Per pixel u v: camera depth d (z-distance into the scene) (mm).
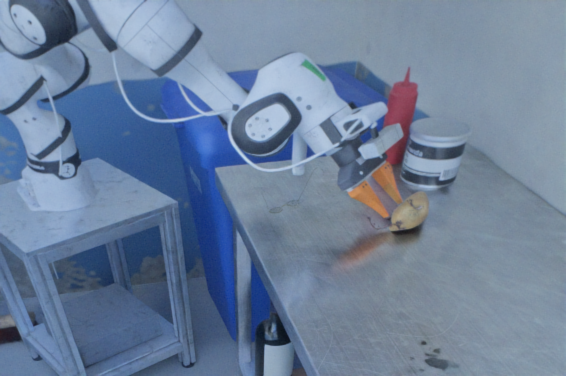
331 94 944
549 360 790
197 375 1960
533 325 845
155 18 891
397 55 1566
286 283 939
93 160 1688
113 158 1920
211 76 1021
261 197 1156
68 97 1746
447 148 1097
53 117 1328
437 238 1025
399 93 1133
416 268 959
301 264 978
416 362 795
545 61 1060
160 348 1860
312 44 1749
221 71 1024
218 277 1882
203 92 1037
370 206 1019
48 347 1872
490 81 1218
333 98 945
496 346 814
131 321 1804
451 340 826
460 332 838
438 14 1350
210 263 1953
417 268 959
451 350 811
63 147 1365
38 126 1307
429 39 1405
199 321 2172
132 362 1823
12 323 2036
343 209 1111
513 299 891
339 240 1030
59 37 958
